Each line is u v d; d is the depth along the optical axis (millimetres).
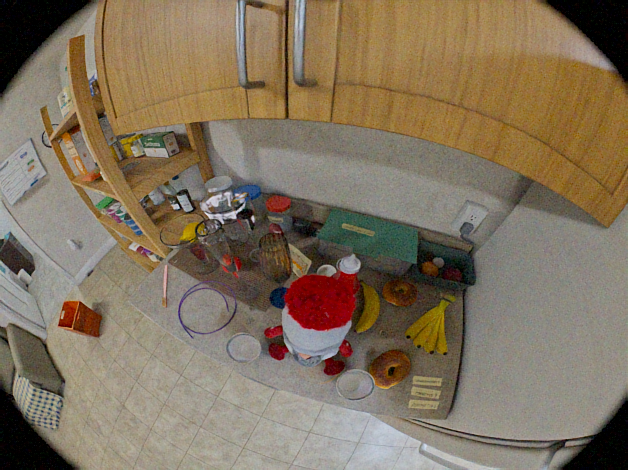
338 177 610
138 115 236
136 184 454
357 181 599
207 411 812
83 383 619
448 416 301
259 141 586
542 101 80
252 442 694
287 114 199
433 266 546
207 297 522
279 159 623
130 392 754
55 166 775
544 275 256
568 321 155
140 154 612
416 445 653
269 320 489
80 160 514
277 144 578
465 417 248
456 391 347
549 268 247
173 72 167
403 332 469
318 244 682
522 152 130
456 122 143
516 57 61
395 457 603
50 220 882
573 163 99
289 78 158
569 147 93
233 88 179
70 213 1104
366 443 711
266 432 761
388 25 89
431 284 563
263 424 802
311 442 727
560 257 222
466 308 522
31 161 480
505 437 111
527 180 368
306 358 320
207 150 675
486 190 454
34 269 1226
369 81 145
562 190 127
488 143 143
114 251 1676
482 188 456
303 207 717
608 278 96
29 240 654
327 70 143
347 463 600
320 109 180
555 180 126
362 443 713
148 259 1070
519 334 264
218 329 456
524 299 294
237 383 991
